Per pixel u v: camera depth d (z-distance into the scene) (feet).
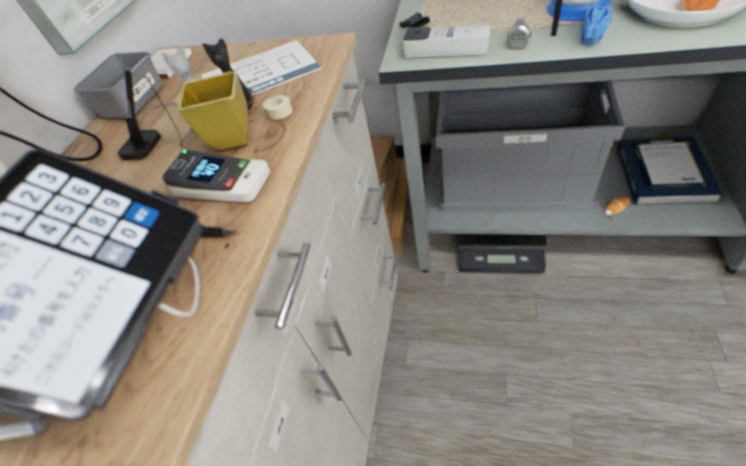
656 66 3.056
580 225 4.757
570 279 5.090
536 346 4.639
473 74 3.168
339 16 5.222
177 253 1.565
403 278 5.459
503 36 3.309
